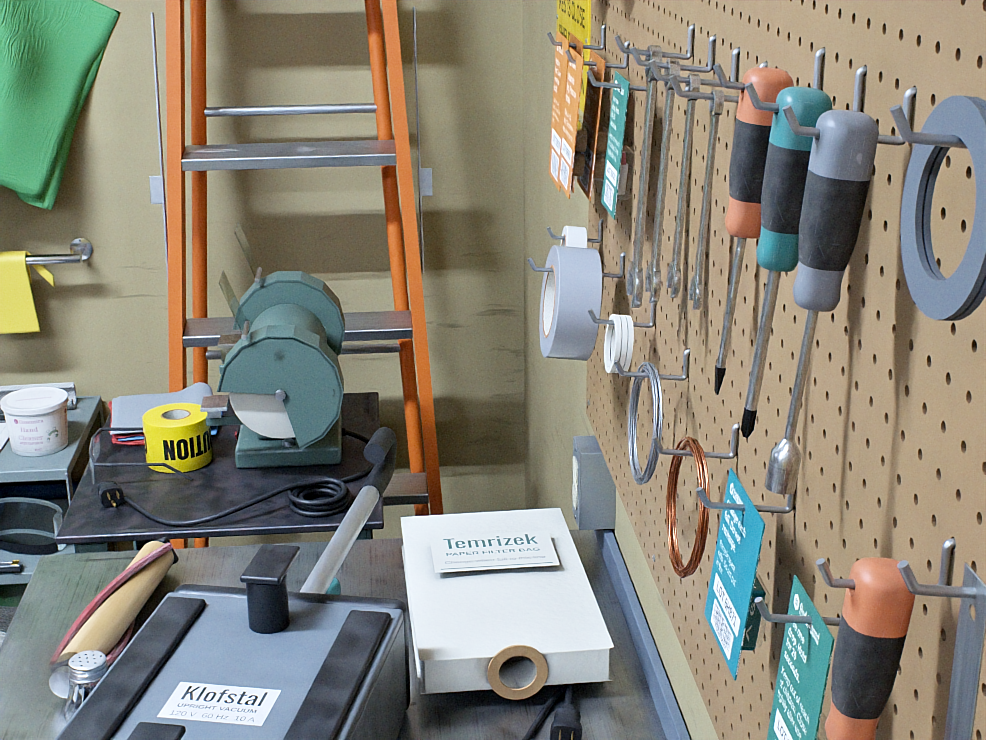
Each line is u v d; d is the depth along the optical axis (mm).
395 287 2780
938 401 723
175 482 2167
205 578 1881
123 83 2728
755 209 898
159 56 2718
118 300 2866
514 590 1707
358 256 2881
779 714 883
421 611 1670
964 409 691
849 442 863
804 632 845
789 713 865
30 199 2687
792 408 788
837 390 881
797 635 857
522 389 3006
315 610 1525
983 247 561
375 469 1948
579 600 1689
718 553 1031
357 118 2790
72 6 2668
